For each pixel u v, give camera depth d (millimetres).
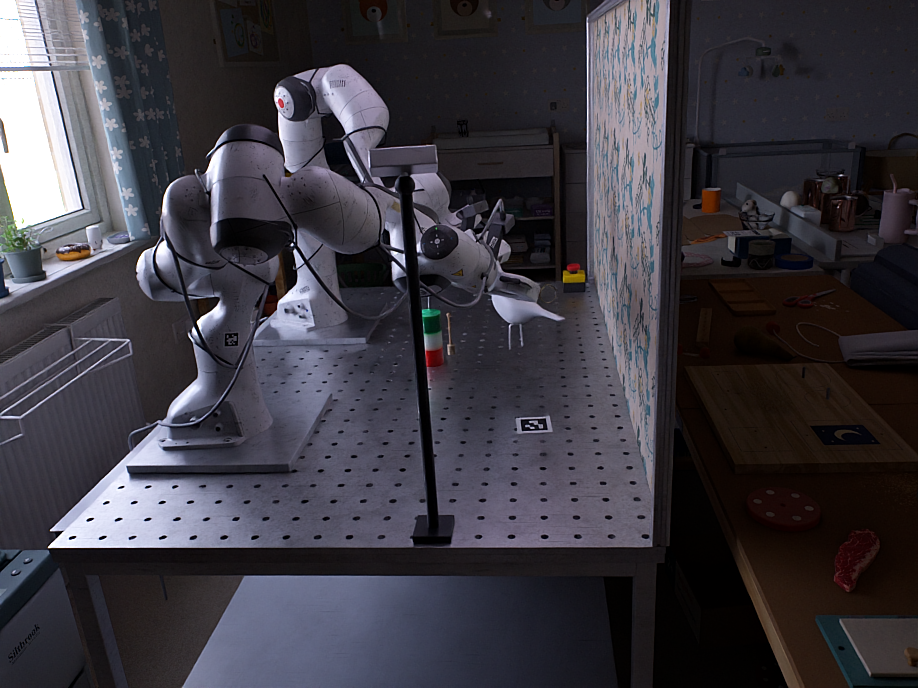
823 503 1145
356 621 1702
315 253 2053
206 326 1428
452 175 4713
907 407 1428
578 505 1237
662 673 1808
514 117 5106
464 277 1423
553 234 5311
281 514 1259
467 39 4957
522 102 5070
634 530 1163
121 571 1224
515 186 5265
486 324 2116
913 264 1970
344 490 1320
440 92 5081
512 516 1220
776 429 1336
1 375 1887
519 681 1512
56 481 2093
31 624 1479
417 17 4931
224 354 1437
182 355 3065
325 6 4943
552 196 5221
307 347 2018
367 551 1162
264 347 2036
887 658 832
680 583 2005
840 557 1006
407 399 1667
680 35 882
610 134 1790
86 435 2238
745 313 1958
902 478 1198
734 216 3133
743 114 5009
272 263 1432
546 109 5076
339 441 1496
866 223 2884
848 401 1425
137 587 2224
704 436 1364
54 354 2102
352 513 1250
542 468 1361
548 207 4795
